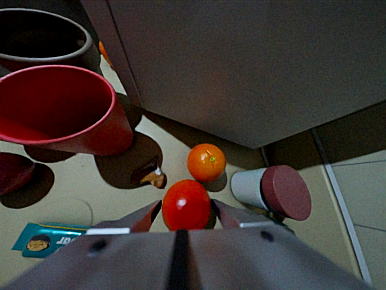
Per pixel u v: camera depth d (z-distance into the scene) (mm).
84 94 123
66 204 124
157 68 115
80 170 142
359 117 146
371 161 126
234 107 141
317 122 131
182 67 108
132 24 84
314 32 65
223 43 82
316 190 163
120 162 162
